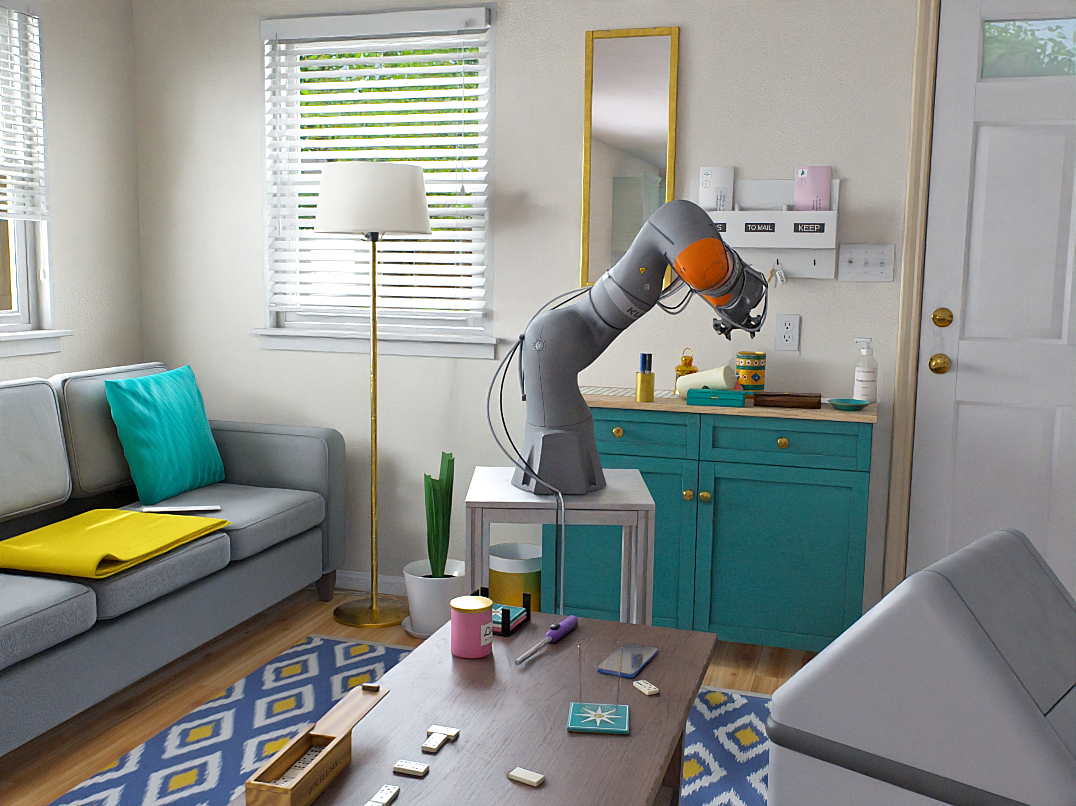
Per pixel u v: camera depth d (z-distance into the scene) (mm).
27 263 3512
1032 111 3017
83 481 3229
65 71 3558
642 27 3318
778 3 3188
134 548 2716
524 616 2209
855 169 3177
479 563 2490
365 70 3623
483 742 1650
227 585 3059
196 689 2943
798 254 3243
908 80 3105
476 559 2489
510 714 1754
